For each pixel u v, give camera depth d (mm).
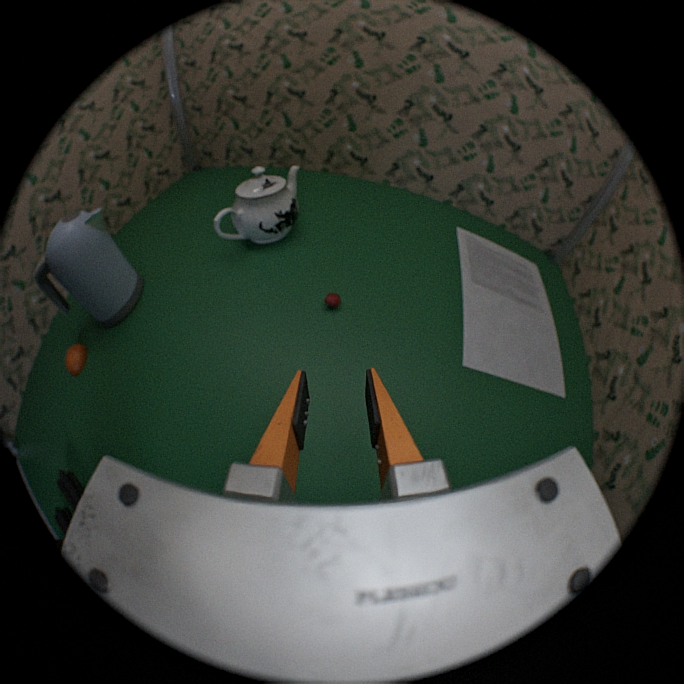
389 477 55
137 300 362
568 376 343
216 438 270
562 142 246
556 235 485
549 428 290
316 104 432
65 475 151
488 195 513
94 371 285
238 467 56
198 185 606
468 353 355
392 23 160
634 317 211
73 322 329
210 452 260
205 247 442
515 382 333
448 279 433
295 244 451
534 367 349
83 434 224
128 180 437
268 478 54
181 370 311
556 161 304
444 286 423
